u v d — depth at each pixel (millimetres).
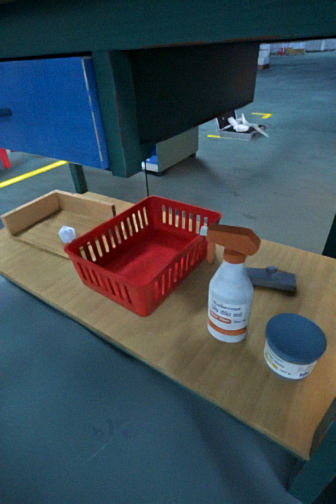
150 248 874
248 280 507
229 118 2661
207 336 601
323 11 173
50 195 1057
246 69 589
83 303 699
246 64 582
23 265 840
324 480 429
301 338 488
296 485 487
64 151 355
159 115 396
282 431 448
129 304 646
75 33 279
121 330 625
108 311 673
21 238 944
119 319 651
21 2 296
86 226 989
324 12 173
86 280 718
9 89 353
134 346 589
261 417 466
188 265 727
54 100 318
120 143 309
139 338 605
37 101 335
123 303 664
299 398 488
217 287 520
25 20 306
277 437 442
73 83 290
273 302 671
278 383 511
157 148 1735
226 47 494
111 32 257
